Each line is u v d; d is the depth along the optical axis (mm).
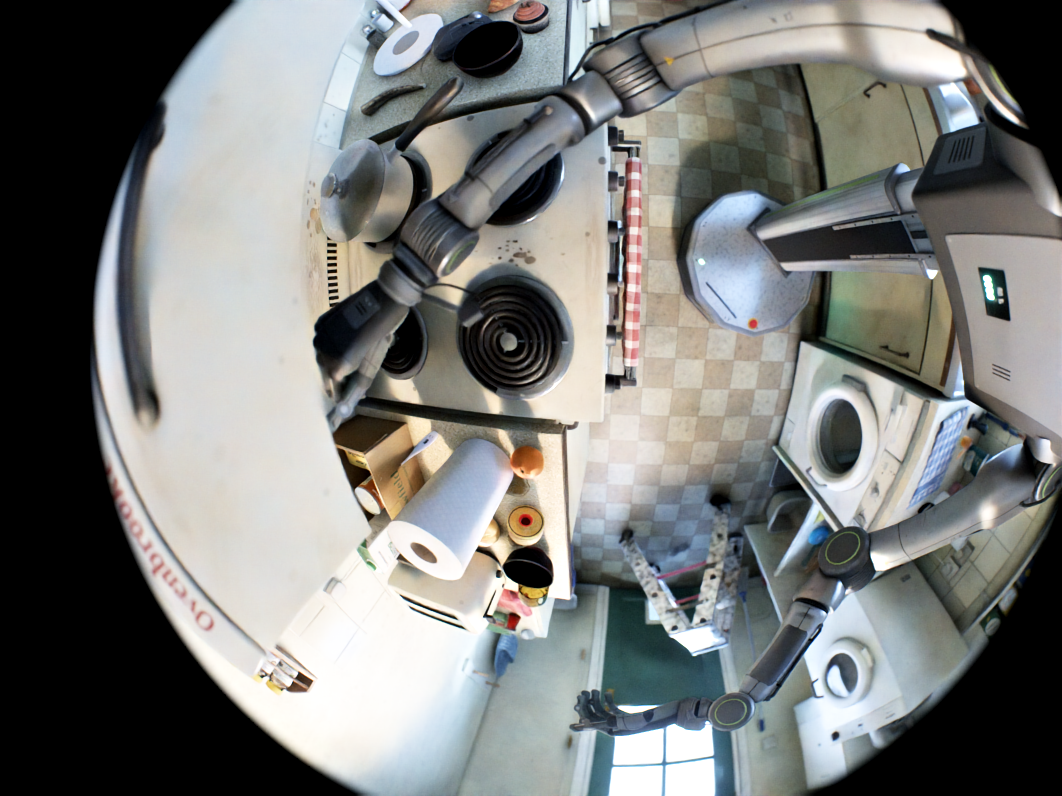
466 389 499
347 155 292
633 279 554
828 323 1093
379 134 387
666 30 170
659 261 1248
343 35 86
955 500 146
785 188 1077
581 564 1777
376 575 504
